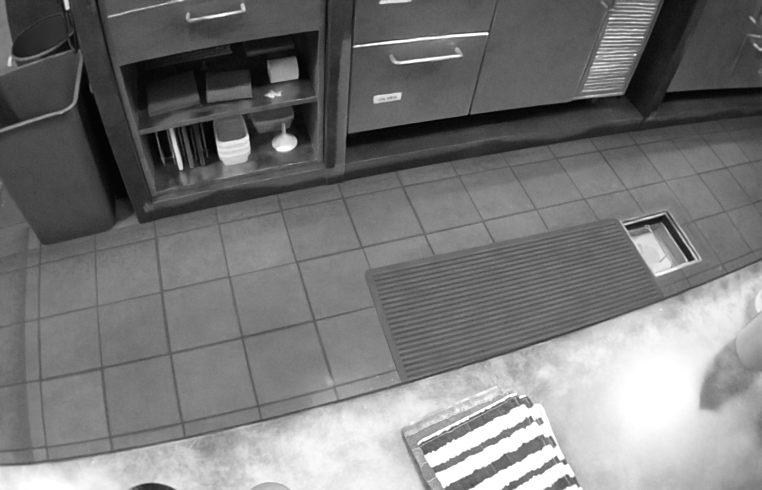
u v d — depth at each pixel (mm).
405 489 543
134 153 1444
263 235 1679
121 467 524
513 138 1932
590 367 641
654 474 561
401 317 1547
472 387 617
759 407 612
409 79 1597
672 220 1870
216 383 1388
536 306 1600
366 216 1753
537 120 1984
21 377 1317
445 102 1719
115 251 1599
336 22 1331
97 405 1310
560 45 1660
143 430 1289
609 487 552
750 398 621
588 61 1781
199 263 1601
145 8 1126
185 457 541
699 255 1774
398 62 1484
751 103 2286
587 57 1739
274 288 1573
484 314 1572
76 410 1292
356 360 1463
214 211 1719
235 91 1505
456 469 526
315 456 557
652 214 1870
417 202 1804
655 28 1862
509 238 1747
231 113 1504
